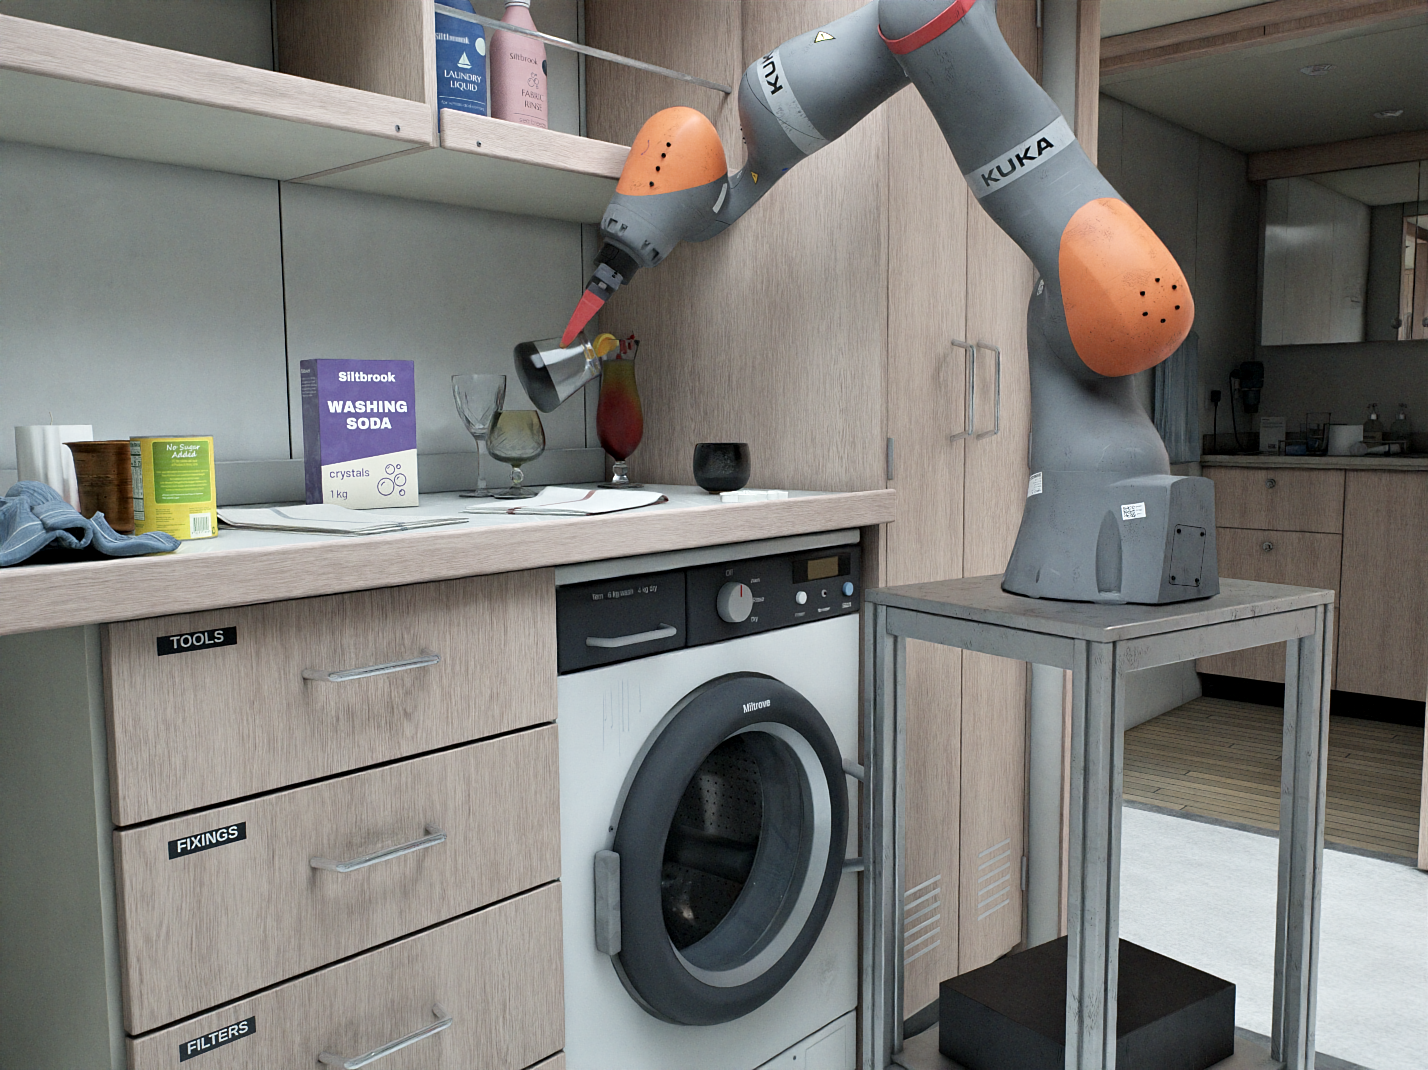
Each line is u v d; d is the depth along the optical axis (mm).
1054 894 2206
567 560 1326
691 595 1554
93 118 1353
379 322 1851
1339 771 3502
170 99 1263
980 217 1972
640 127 2041
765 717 1616
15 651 1119
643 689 1506
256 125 1392
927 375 1886
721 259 1974
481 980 1315
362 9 1564
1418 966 2279
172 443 1192
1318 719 1602
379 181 1732
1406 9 2641
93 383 1553
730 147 1917
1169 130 3929
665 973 1497
